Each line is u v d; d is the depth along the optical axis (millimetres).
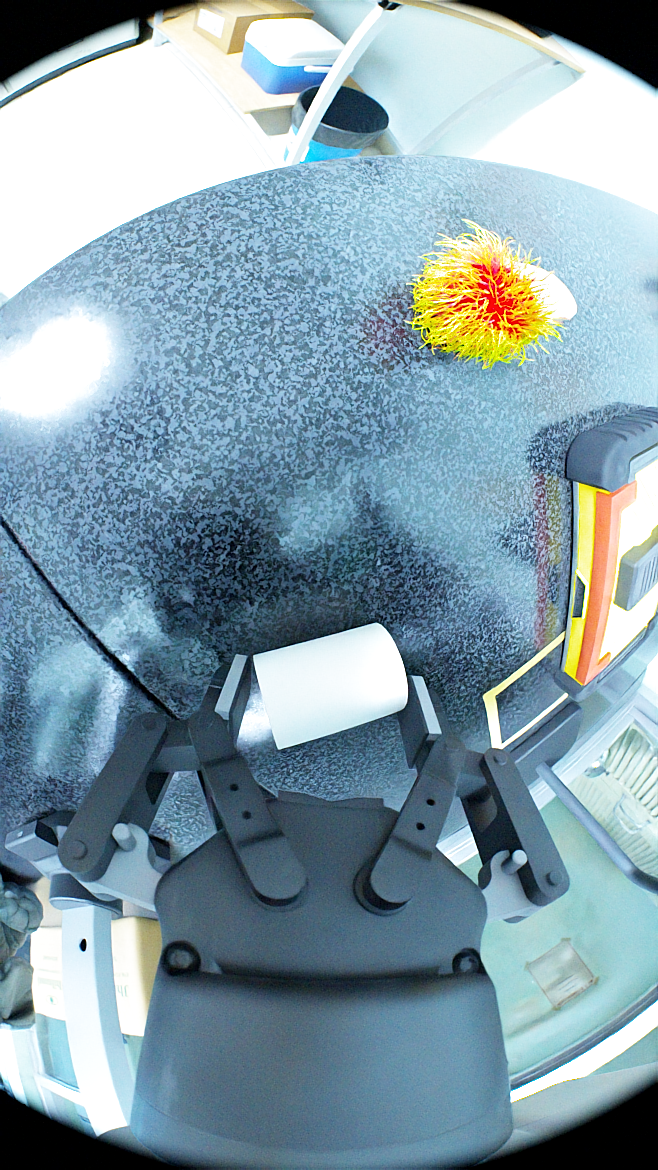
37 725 137
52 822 156
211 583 137
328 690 130
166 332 93
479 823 99
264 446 121
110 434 102
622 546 174
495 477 157
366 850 74
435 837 73
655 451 151
